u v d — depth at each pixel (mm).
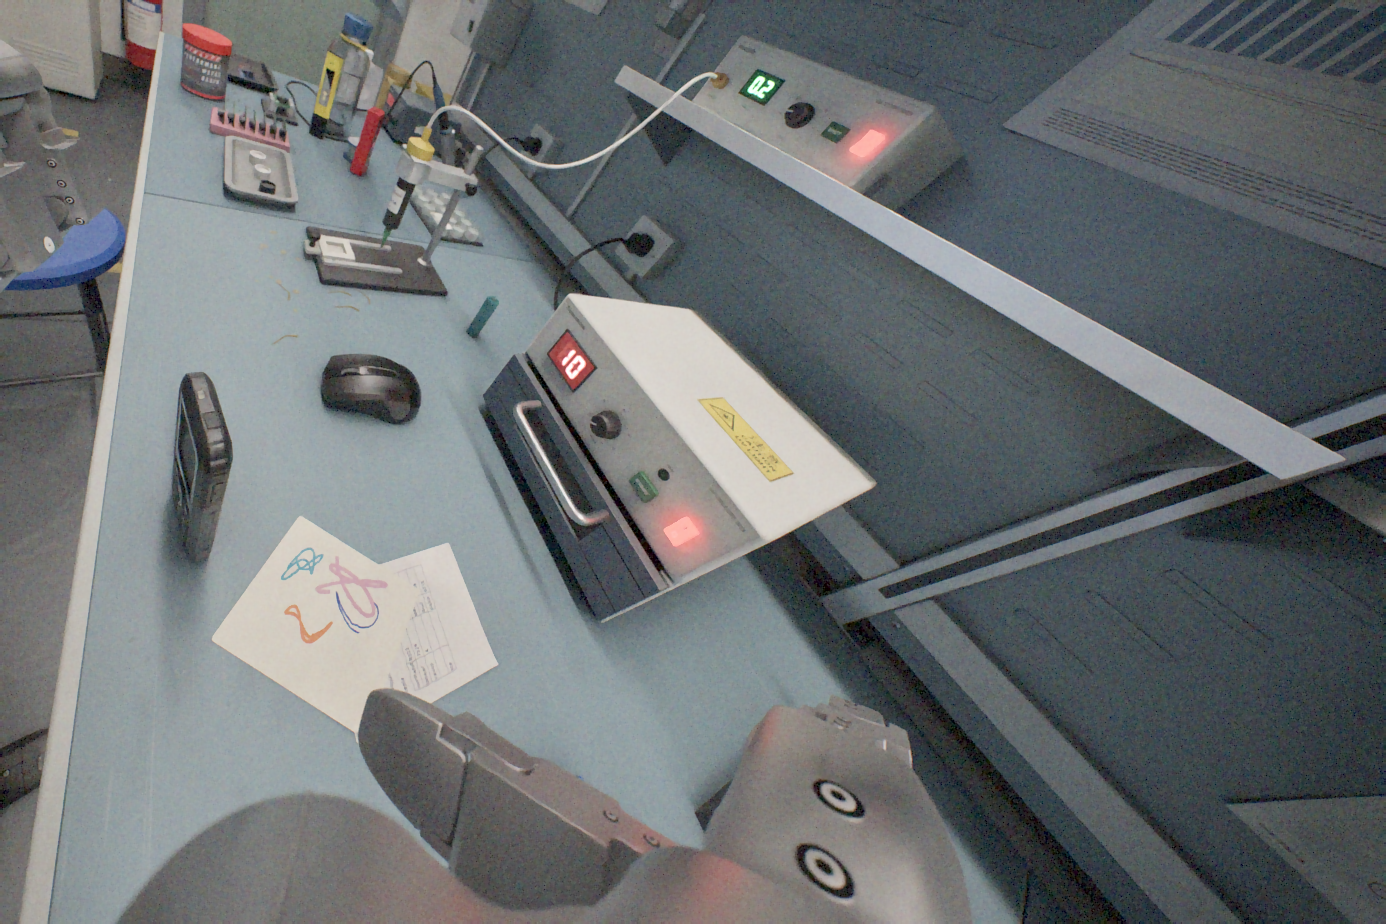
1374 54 290
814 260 540
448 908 59
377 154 943
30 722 688
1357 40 294
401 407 416
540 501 406
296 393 406
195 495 225
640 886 69
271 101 837
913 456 462
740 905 66
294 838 58
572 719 306
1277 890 306
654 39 734
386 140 1035
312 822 61
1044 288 397
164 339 388
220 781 218
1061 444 386
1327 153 301
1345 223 296
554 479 348
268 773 227
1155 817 344
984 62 432
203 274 465
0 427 956
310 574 301
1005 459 412
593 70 840
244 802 217
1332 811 292
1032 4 409
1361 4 294
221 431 212
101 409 326
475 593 341
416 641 299
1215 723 326
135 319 390
